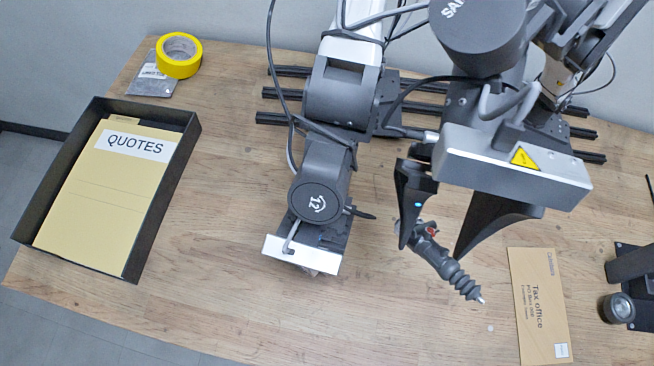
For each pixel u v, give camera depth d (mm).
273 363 521
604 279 617
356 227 640
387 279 598
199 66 808
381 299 581
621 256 586
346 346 541
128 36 895
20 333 1118
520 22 173
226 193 654
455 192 689
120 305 539
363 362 531
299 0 739
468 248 306
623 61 685
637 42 636
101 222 593
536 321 570
